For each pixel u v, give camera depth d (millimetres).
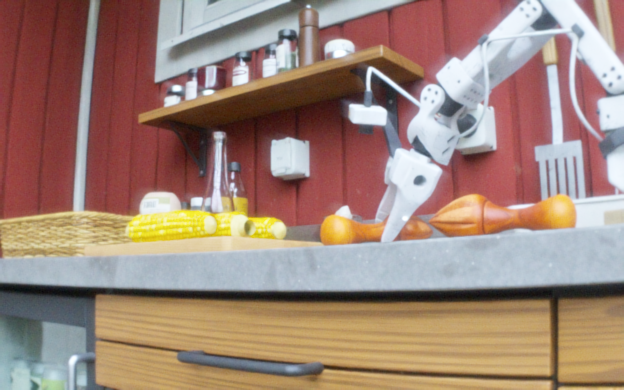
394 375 519
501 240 448
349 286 528
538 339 443
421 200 653
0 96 1855
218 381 647
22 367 1189
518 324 455
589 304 422
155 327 723
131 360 747
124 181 1903
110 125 2014
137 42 1967
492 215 568
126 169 1904
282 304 605
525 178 1116
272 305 613
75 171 2048
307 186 1441
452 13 1253
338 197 1382
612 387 405
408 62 1228
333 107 1422
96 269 772
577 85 1079
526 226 551
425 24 1293
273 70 1411
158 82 1848
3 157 1847
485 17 1203
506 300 466
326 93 1379
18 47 1928
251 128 1578
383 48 1158
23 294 1009
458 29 1240
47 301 950
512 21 593
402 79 1281
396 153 683
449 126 679
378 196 1317
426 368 499
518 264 437
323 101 1442
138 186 1852
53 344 1327
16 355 1250
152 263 699
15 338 1255
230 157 1613
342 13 1426
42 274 865
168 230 853
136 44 1964
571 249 413
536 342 444
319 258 552
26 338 1276
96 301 809
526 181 1114
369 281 516
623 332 403
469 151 1175
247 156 1574
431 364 497
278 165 1422
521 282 434
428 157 672
